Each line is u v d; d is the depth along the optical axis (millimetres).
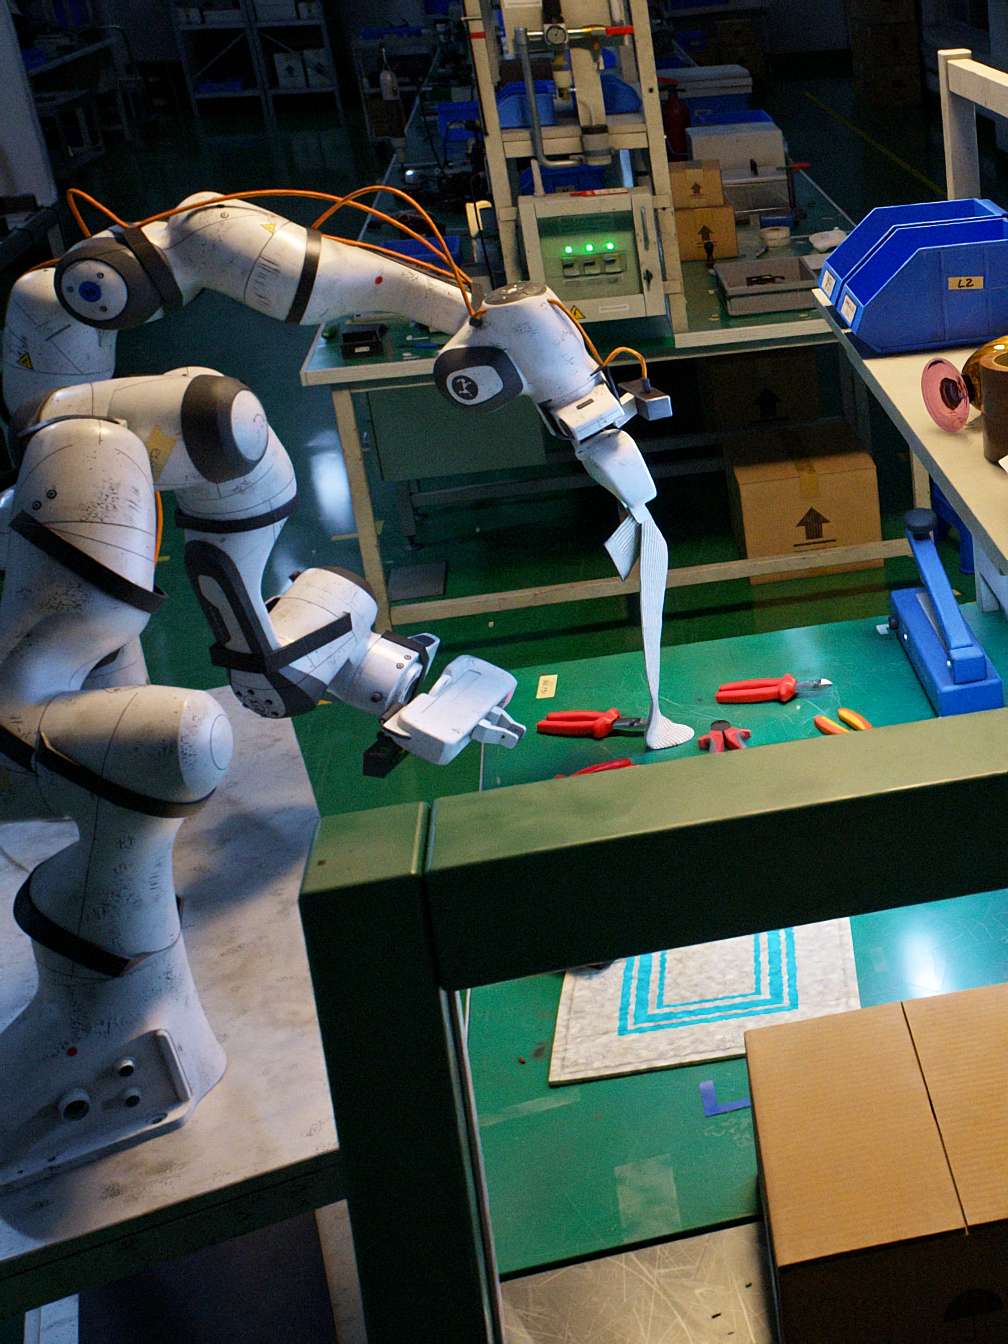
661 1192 1686
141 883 1758
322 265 2288
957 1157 1481
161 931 1788
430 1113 1157
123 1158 1756
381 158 14336
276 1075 1851
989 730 1239
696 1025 1908
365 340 4757
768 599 5277
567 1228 1653
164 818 1736
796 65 19431
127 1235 1688
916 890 1189
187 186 13347
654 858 1142
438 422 5315
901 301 2328
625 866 1139
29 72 12621
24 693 1720
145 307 2252
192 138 15881
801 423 6329
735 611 5206
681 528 5902
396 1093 1148
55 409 1867
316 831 1172
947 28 15216
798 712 2602
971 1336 1435
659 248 5759
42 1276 1666
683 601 5303
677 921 1157
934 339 2352
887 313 2329
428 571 5663
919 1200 1439
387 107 5105
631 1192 1689
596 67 4604
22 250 7234
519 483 5872
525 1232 1653
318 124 16522
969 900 2106
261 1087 1835
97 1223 1678
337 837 1161
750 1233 1628
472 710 2300
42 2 15151
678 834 1141
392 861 1127
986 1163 1473
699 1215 1654
